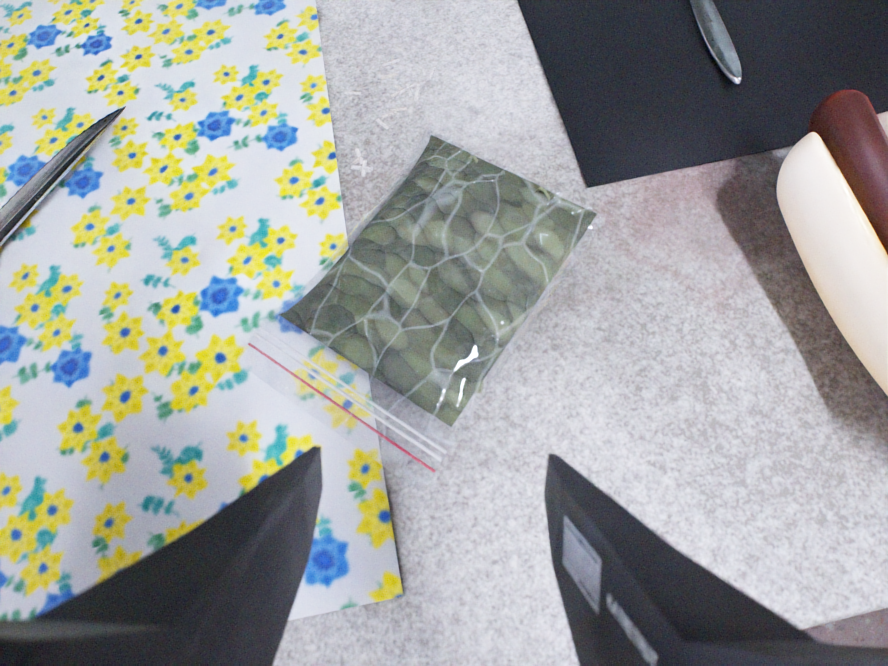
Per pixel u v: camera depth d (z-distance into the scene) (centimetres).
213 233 28.2
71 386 25.6
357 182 28.7
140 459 24.1
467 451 23.2
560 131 28.9
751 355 23.7
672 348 24.1
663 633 7.2
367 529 22.3
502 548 21.7
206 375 25.3
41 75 33.7
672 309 24.8
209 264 27.5
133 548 22.7
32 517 23.5
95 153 30.9
